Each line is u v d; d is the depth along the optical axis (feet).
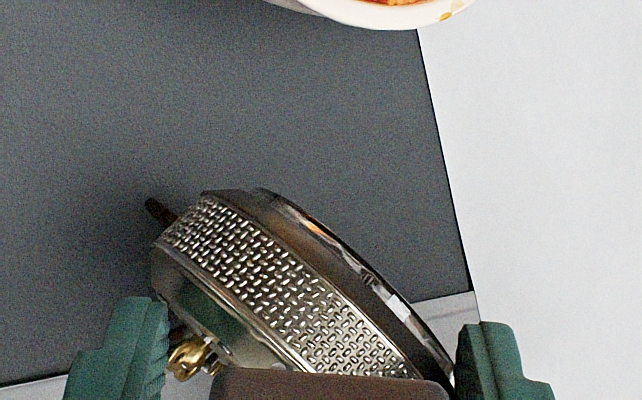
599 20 1.395
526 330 1.336
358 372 0.769
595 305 1.426
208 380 1.034
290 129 1.085
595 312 1.427
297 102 1.088
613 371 1.465
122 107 0.960
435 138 1.219
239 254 0.788
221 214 0.820
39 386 0.920
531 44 1.310
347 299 0.768
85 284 0.949
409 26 0.941
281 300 0.768
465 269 1.268
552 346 1.373
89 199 0.946
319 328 0.765
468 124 1.248
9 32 0.886
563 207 1.373
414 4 0.948
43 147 0.914
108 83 0.949
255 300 0.770
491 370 0.760
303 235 0.793
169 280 0.821
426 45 1.194
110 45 0.947
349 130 1.135
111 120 0.954
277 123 1.073
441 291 1.244
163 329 0.791
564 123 1.363
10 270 0.903
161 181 0.992
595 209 1.417
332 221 1.129
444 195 1.236
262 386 0.500
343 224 1.140
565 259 1.378
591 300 1.419
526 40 1.303
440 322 1.238
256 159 1.060
